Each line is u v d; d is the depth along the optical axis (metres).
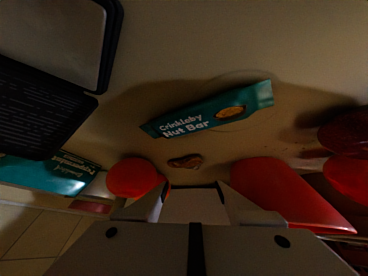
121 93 0.119
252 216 0.082
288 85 0.097
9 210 0.249
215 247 0.062
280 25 0.070
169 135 0.134
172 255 0.060
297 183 0.138
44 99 0.103
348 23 0.067
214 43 0.080
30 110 0.098
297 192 0.127
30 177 0.190
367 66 0.081
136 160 0.197
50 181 0.206
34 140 0.094
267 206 0.123
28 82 0.102
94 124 0.162
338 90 0.096
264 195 0.133
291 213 0.112
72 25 0.069
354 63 0.081
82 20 0.067
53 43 0.078
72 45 0.077
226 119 0.107
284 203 0.120
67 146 0.222
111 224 0.082
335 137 0.096
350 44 0.074
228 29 0.074
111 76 0.106
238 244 0.063
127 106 0.131
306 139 0.143
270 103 0.101
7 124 0.090
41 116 0.099
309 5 0.063
